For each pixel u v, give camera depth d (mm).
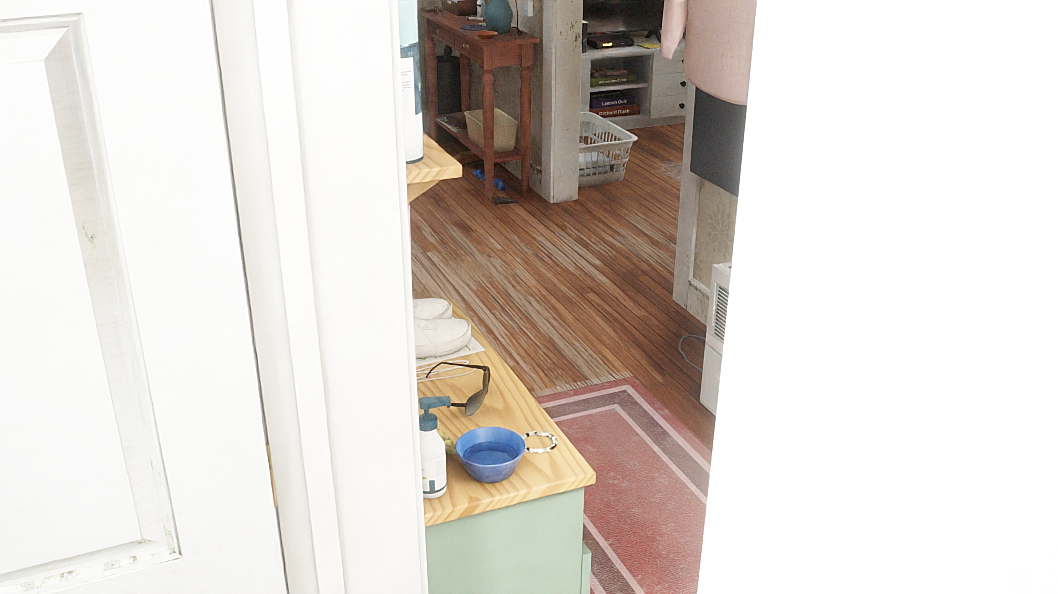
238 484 1179
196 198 1022
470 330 2043
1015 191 117
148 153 983
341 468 1276
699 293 3853
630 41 6105
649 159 5716
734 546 192
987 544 130
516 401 1859
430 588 1635
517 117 5319
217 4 992
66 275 999
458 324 2028
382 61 1082
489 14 4883
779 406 170
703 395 3216
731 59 2973
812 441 163
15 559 1099
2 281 975
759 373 174
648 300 4046
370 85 1088
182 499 1155
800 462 167
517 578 1702
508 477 1637
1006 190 118
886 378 144
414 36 1287
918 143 130
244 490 1186
